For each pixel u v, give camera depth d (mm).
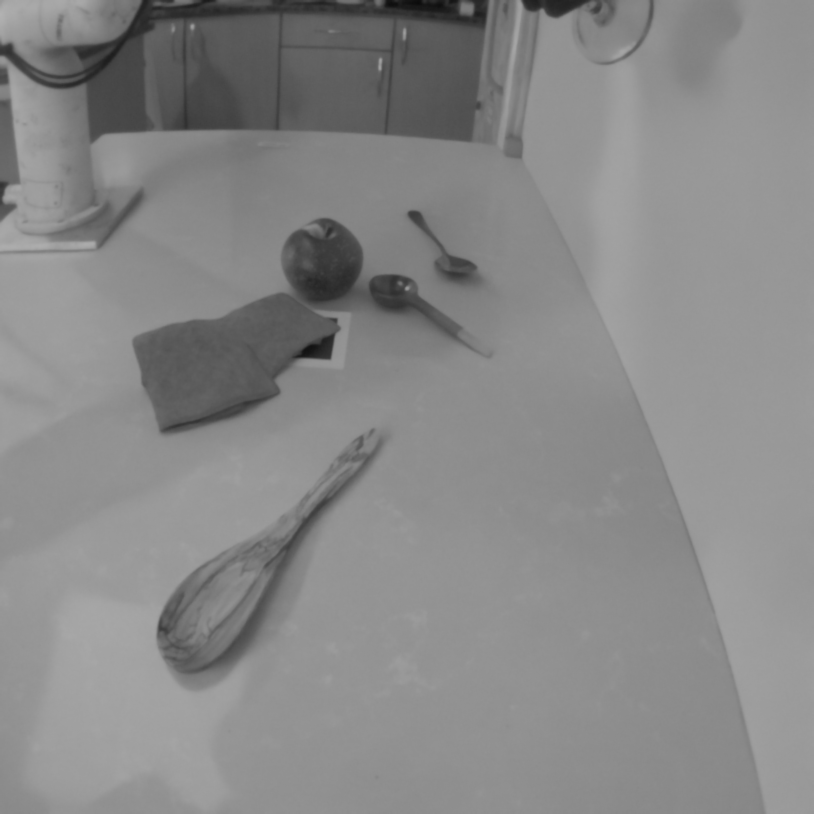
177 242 708
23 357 528
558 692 334
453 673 342
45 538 384
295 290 639
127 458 448
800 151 296
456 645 356
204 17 2531
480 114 1877
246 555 382
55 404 485
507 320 625
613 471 475
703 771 290
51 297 607
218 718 308
